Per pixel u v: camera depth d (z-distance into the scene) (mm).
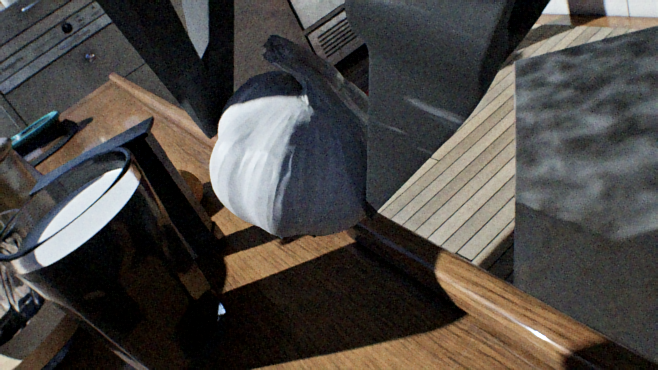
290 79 125
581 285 362
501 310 200
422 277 244
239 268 337
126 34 124
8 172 462
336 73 126
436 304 242
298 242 331
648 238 364
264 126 120
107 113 881
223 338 290
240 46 2129
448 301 241
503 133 1531
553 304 362
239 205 127
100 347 335
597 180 432
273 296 300
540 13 88
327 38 2329
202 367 278
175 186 336
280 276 312
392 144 93
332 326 261
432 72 71
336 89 125
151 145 321
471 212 1334
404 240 257
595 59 574
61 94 1829
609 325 329
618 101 498
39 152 897
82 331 361
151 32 117
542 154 492
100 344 338
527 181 473
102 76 1886
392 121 88
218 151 124
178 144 581
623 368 159
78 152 763
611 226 389
